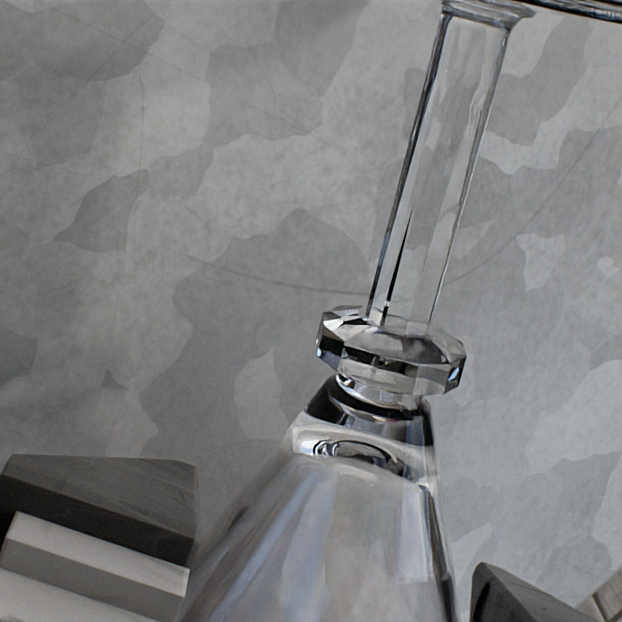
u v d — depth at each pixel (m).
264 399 0.297
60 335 0.271
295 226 0.287
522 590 0.265
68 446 0.280
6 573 0.210
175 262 0.277
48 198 0.261
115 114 0.261
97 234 0.268
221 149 0.273
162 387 0.285
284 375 0.297
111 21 0.255
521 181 0.308
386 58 0.283
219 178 0.275
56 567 0.211
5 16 0.246
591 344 0.334
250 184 0.279
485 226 0.308
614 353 0.338
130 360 0.280
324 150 0.284
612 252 0.327
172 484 0.250
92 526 0.218
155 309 0.279
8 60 0.249
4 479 0.216
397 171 0.293
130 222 0.270
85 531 0.218
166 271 0.277
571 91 0.306
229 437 0.296
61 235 0.264
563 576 0.356
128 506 0.220
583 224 0.320
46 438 0.277
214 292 0.283
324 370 0.302
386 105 0.287
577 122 0.310
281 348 0.295
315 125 0.281
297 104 0.277
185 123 0.268
